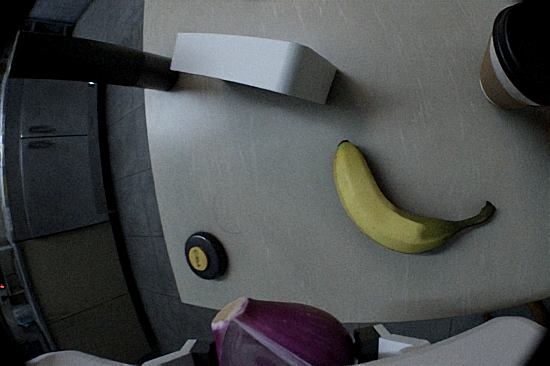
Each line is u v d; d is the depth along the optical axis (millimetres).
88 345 1260
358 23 226
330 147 256
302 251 282
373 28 220
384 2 209
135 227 1659
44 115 1221
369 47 225
